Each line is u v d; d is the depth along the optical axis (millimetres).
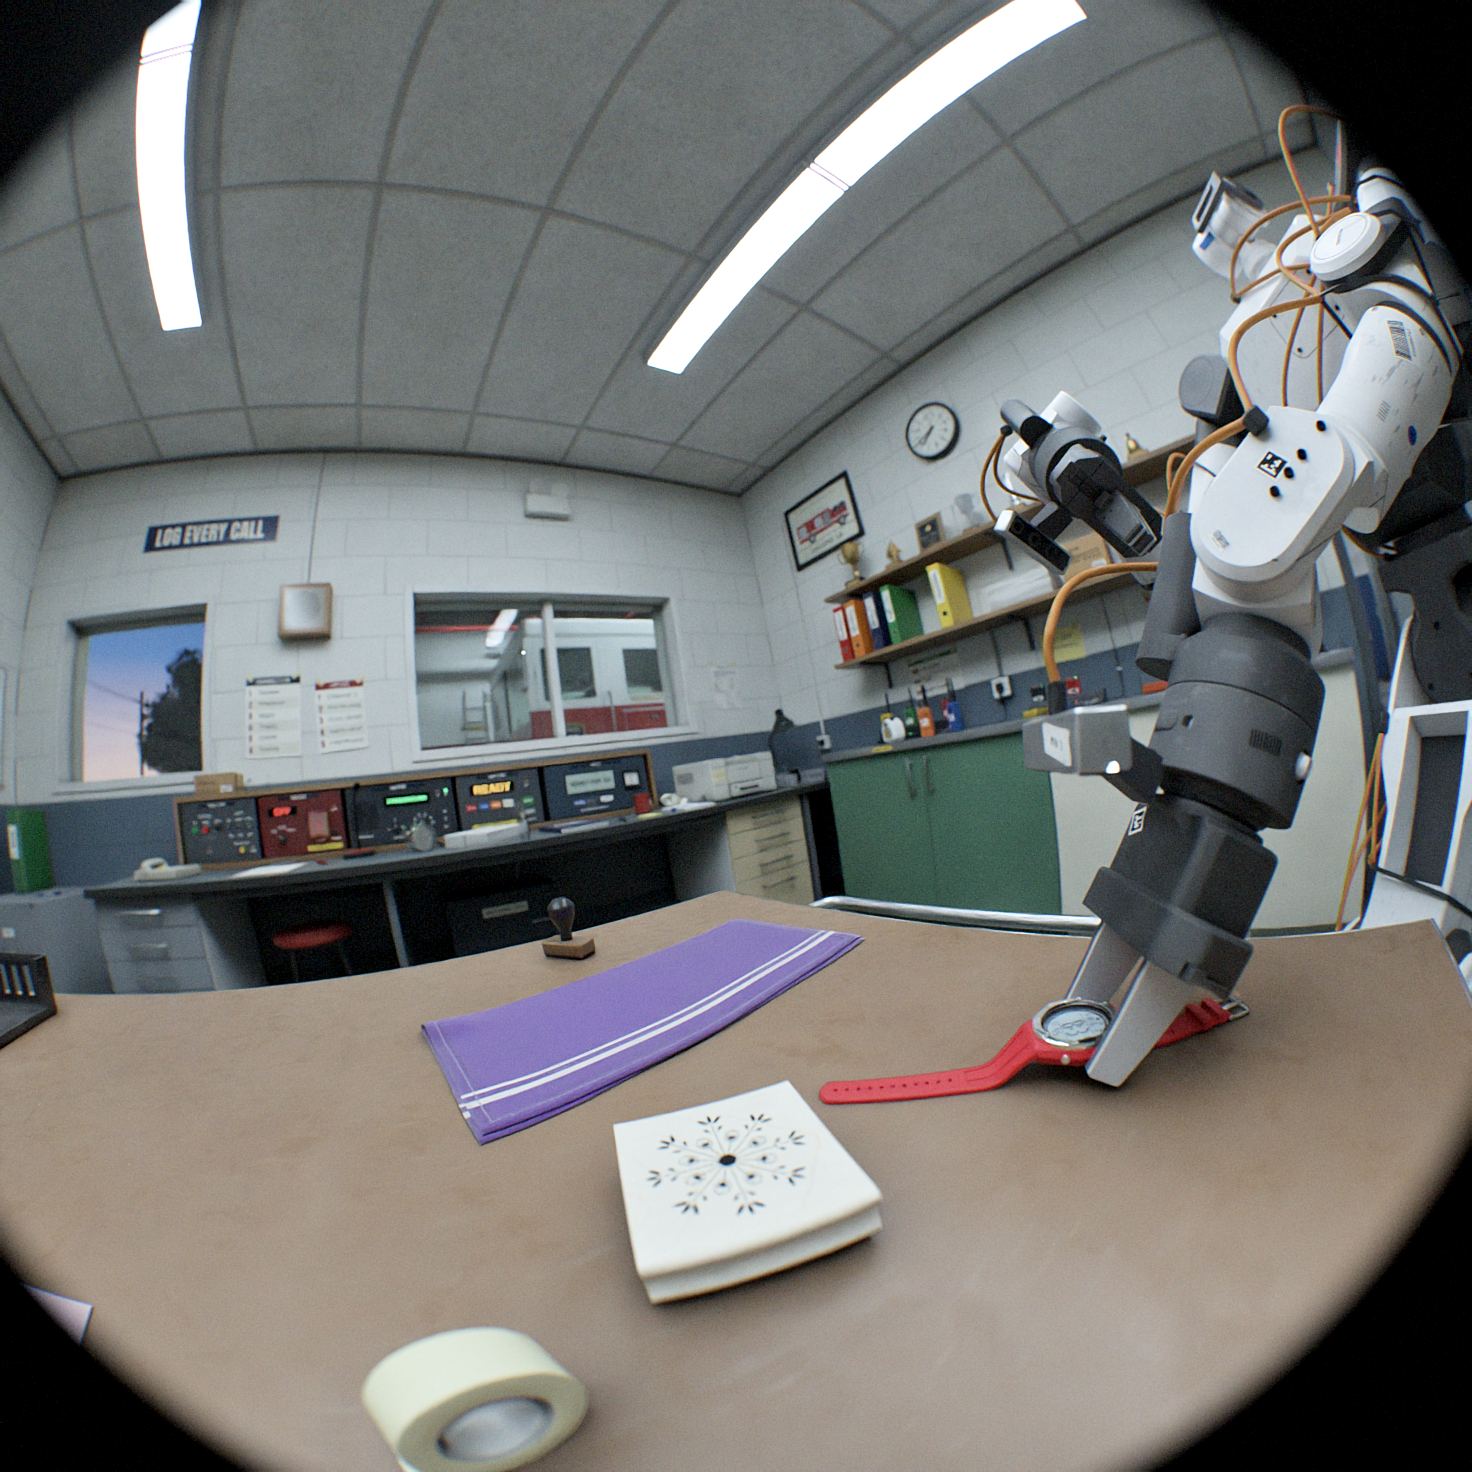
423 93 554
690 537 3245
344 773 1963
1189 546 185
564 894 2372
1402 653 172
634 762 2504
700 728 3026
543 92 681
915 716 2365
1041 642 1889
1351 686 626
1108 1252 65
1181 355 1076
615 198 1164
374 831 1808
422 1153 177
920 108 729
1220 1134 82
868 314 1856
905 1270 94
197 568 1641
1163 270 970
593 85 691
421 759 2160
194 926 1058
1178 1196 69
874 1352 63
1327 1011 91
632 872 2584
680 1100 231
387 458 2247
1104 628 1639
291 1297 61
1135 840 192
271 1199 111
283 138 474
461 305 1493
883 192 1161
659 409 2473
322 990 397
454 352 1739
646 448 2821
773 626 3394
